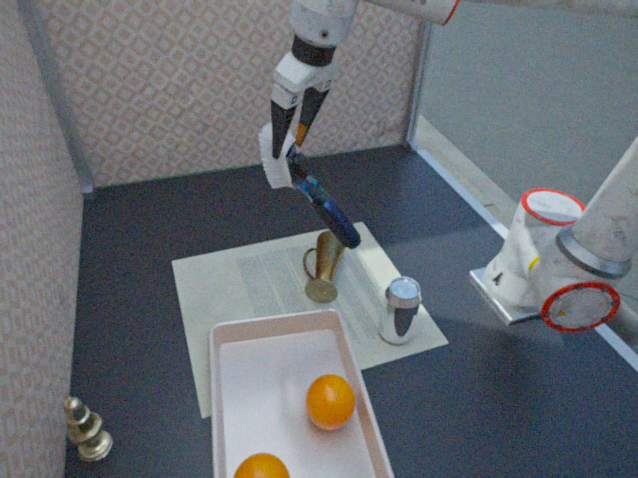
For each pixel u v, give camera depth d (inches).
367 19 47.68
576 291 28.42
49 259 31.99
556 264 29.20
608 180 26.60
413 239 44.36
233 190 49.77
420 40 50.56
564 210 33.48
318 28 22.52
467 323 36.55
